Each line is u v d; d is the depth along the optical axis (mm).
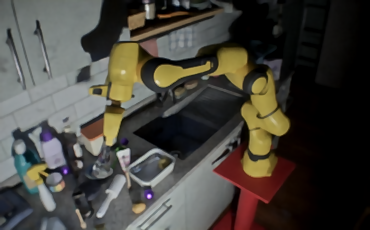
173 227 1399
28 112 1148
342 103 3480
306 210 2069
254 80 942
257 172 1379
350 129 2973
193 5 1607
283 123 1163
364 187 2041
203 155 1372
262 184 1340
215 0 1727
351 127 3005
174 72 758
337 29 3310
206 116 1802
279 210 2091
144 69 738
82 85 1341
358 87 3445
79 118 1393
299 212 2058
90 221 1039
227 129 1554
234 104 1851
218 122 1732
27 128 1167
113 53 772
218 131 1540
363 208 1856
